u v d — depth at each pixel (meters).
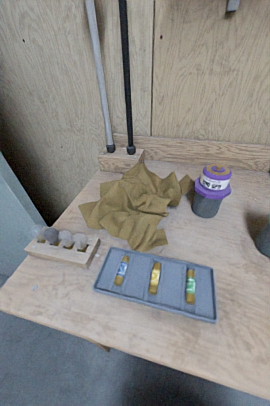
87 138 0.636
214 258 0.317
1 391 0.788
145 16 0.386
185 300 0.261
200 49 0.401
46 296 0.271
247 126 0.484
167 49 0.415
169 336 0.230
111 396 0.772
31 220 0.570
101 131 0.603
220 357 0.214
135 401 0.760
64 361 0.863
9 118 0.659
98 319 0.246
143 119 0.540
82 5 0.398
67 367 0.846
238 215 0.400
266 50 0.376
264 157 0.513
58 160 0.745
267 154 0.505
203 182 0.341
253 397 0.765
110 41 0.430
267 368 0.206
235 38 0.375
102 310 0.255
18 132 0.694
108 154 0.524
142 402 0.758
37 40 0.466
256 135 0.494
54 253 0.305
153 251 0.330
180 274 0.292
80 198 0.455
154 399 0.764
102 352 0.887
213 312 0.248
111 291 0.272
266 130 0.479
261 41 0.369
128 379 0.812
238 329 0.235
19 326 0.977
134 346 0.223
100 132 0.606
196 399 0.762
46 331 0.958
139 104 0.513
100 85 0.415
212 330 0.235
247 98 0.441
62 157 0.728
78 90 0.528
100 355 0.878
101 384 0.801
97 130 0.604
